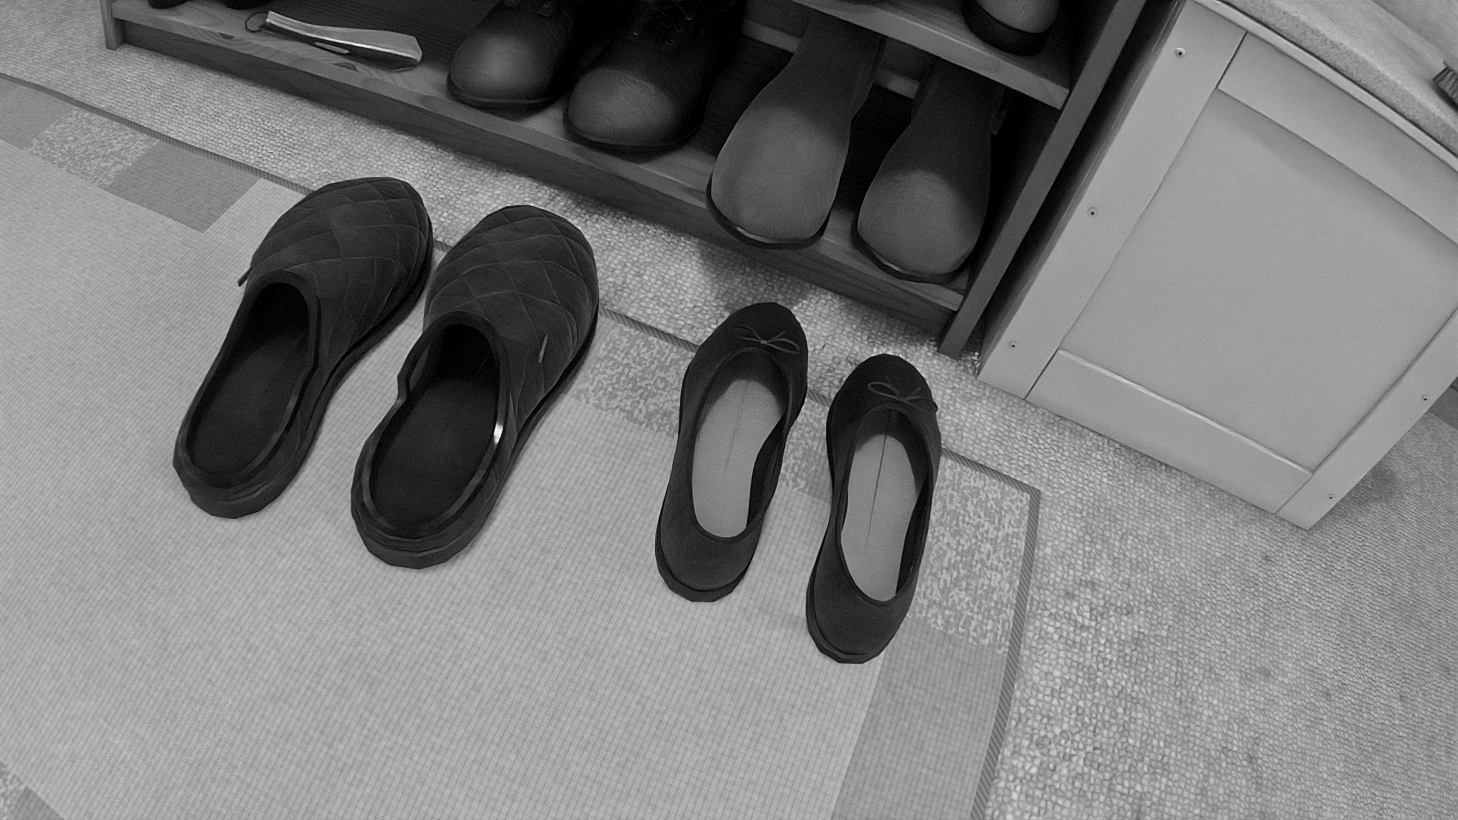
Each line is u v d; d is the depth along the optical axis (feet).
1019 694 1.870
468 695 1.600
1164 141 1.810
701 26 2.449
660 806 1.550
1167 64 1.685
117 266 2.015
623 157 2.407
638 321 2.296
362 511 1.686
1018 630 1.960
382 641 1.621
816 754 1.681
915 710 1.784
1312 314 1.963
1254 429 2.266
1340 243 1.807
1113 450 2.418
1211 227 1.925
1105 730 1.849
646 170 2.398
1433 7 2.061
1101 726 1.854
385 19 2.657
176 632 1.502
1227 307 2.051
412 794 1.451
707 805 1.570
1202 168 1.835
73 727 1.309
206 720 1.416
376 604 1.665
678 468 1.896
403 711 1.546
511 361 1.850
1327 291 1.904
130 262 2.035
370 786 1.438
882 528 2.018
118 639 1.451
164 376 1.853
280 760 1.417
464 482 1.799
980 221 2.318
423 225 2.111
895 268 2.208
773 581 1.911
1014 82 1.900
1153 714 1.898
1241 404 2.228
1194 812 1.746
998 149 2.790
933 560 2.034
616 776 1.569
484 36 2.332
